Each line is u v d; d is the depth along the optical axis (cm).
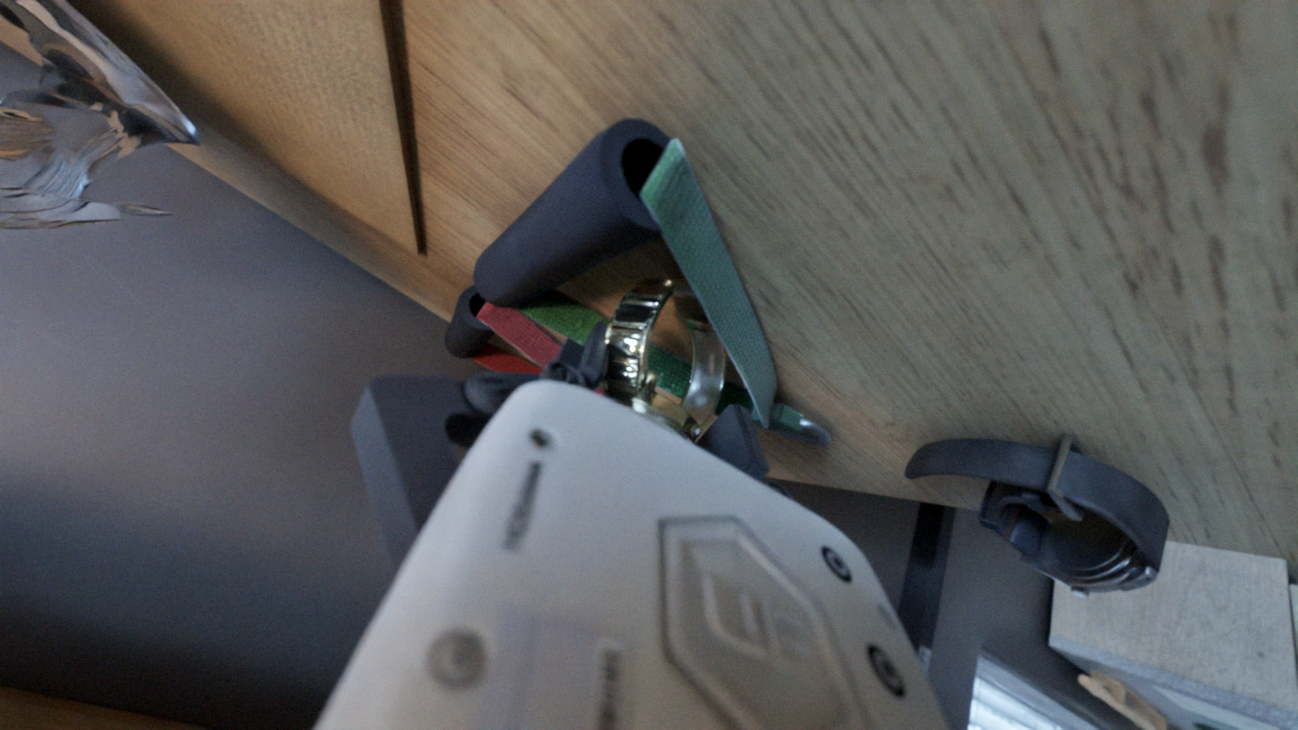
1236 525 15.2
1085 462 14.8
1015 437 16.5
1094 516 17.2
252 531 32.6
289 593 33.3
